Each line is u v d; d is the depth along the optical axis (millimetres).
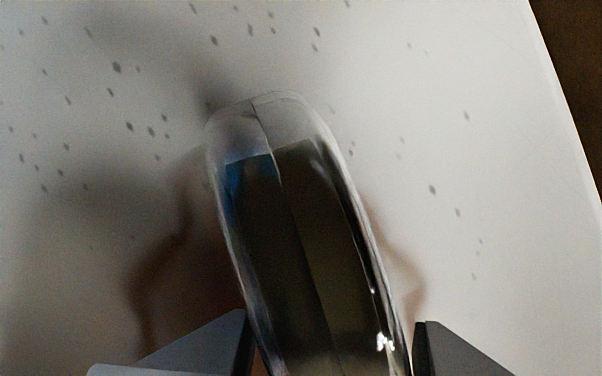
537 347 226
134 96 194
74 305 206
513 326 223
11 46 187
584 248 219
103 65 191
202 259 207
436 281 216
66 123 194
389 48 198
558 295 222
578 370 230
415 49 199
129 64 192
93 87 192
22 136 193
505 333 223
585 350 228
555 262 219
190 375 136
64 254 202
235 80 196
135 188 200
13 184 196
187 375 136
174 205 202
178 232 204
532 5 950
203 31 192
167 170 200
